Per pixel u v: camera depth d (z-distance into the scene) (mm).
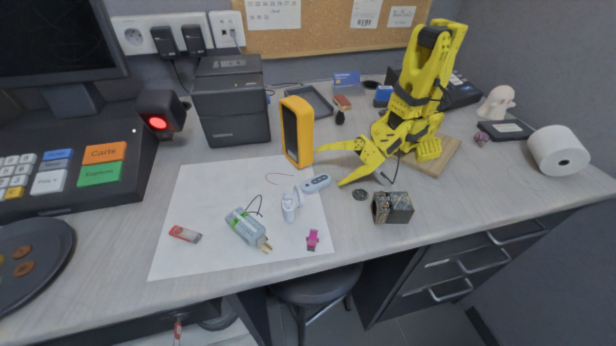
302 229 414
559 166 488
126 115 530
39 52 445
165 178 500
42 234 401
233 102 492
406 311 867
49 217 411
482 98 741
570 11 535
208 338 649
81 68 469
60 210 424
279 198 462
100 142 486
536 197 464
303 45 745
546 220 551
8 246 386
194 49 630
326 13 700
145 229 414
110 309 326
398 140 428
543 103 614
